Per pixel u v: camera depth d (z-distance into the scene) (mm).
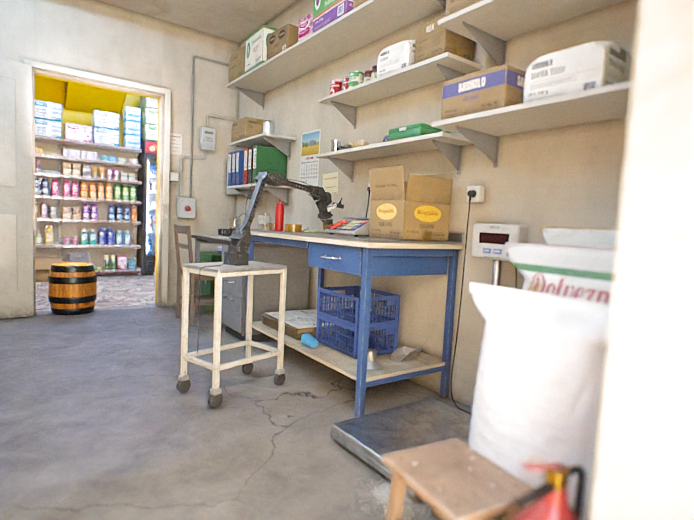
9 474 1549
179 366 2753
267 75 3767
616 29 1765
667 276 635
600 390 1112
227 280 3484
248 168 3892
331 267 2275
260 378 2616
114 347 3075
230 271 2177
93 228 6613
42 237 6258
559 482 850
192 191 4591
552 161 1980
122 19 4081
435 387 2548
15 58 3660
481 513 992
